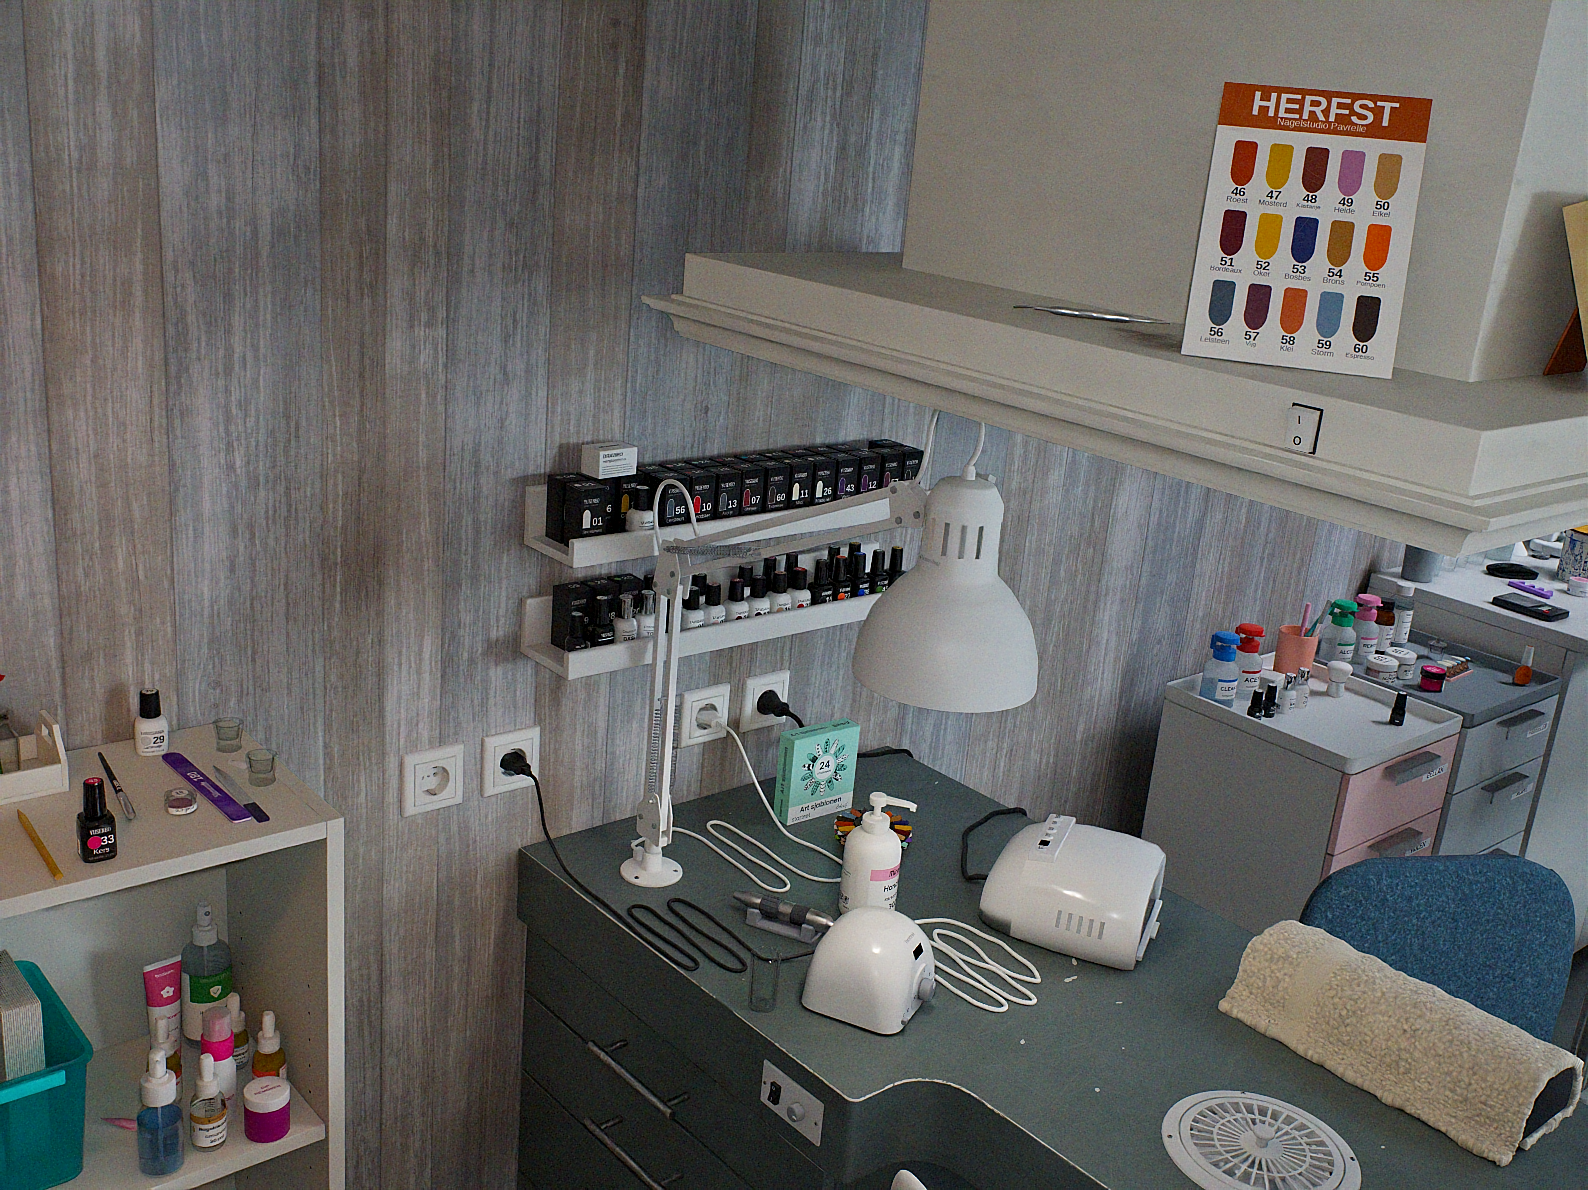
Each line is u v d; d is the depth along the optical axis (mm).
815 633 2308
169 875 1445
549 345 1872
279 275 1636
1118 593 2774
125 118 1496
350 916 1925
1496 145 1122
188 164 1545
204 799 1558
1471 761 2851
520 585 1945
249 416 1659
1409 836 2723
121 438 1580
